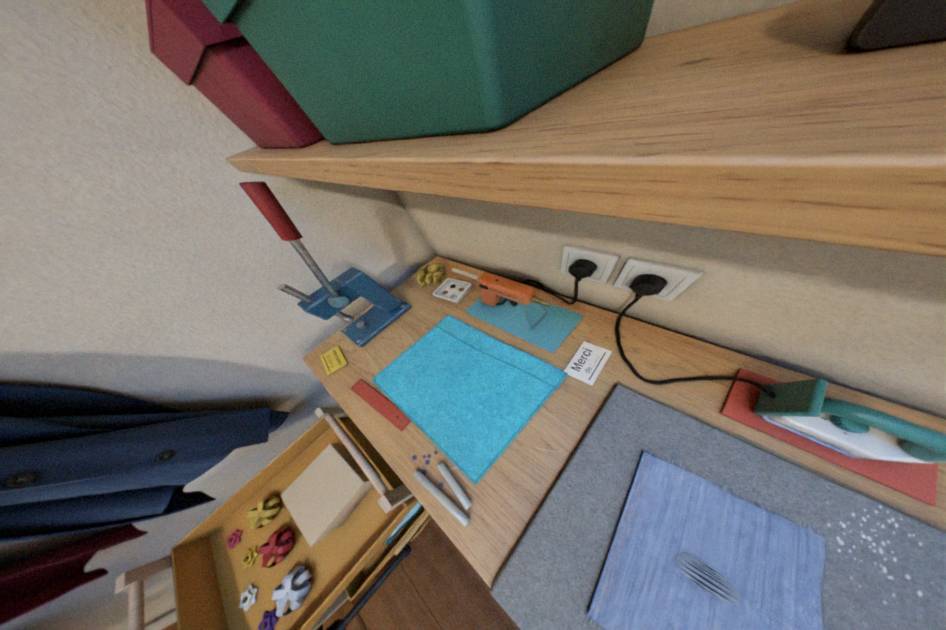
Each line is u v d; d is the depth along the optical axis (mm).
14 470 257
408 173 103
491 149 77
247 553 464
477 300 527
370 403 422
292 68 114
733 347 362
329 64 100
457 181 90
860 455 238
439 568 835
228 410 522
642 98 75
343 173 139
